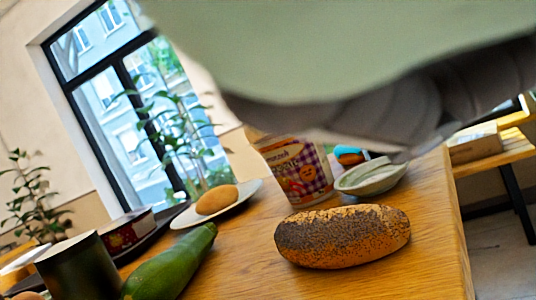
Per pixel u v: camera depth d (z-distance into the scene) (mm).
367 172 521
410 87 66
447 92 83
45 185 3464
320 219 335
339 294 297
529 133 2028
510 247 1848
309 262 340
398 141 74
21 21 3048
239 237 540
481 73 82
